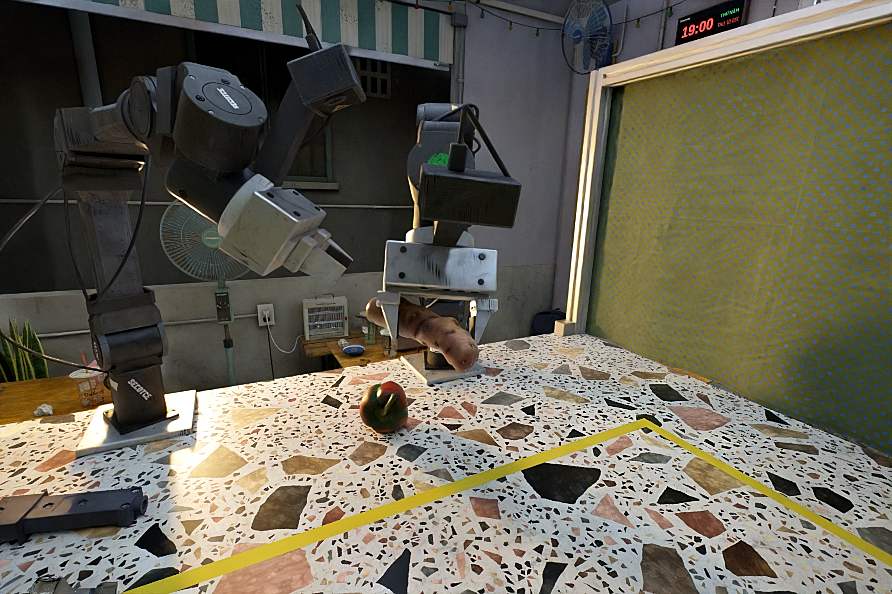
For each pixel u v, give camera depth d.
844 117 0.657
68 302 2.081
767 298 0.775
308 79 0.330
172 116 0.336
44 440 0.626
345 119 3.280
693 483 0.574
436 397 0.789
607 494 0.548
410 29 2.499
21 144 2.519
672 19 2.343
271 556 0.442
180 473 0.564
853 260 0.666
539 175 3.123
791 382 0.750
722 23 2.079
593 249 1.113
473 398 0.790
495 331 3.284
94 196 0.580
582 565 0.443
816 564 0.452
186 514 0.495
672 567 0.443
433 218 0.289
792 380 0.749
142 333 0.636
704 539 0.481
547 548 0.462
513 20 2.751
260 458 0.599
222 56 2.840
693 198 0.883
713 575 0.435
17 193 2.562
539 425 0.705
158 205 2.885
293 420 0.698
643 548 0.466
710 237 0.865
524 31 2.803
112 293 0.607
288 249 0.344
